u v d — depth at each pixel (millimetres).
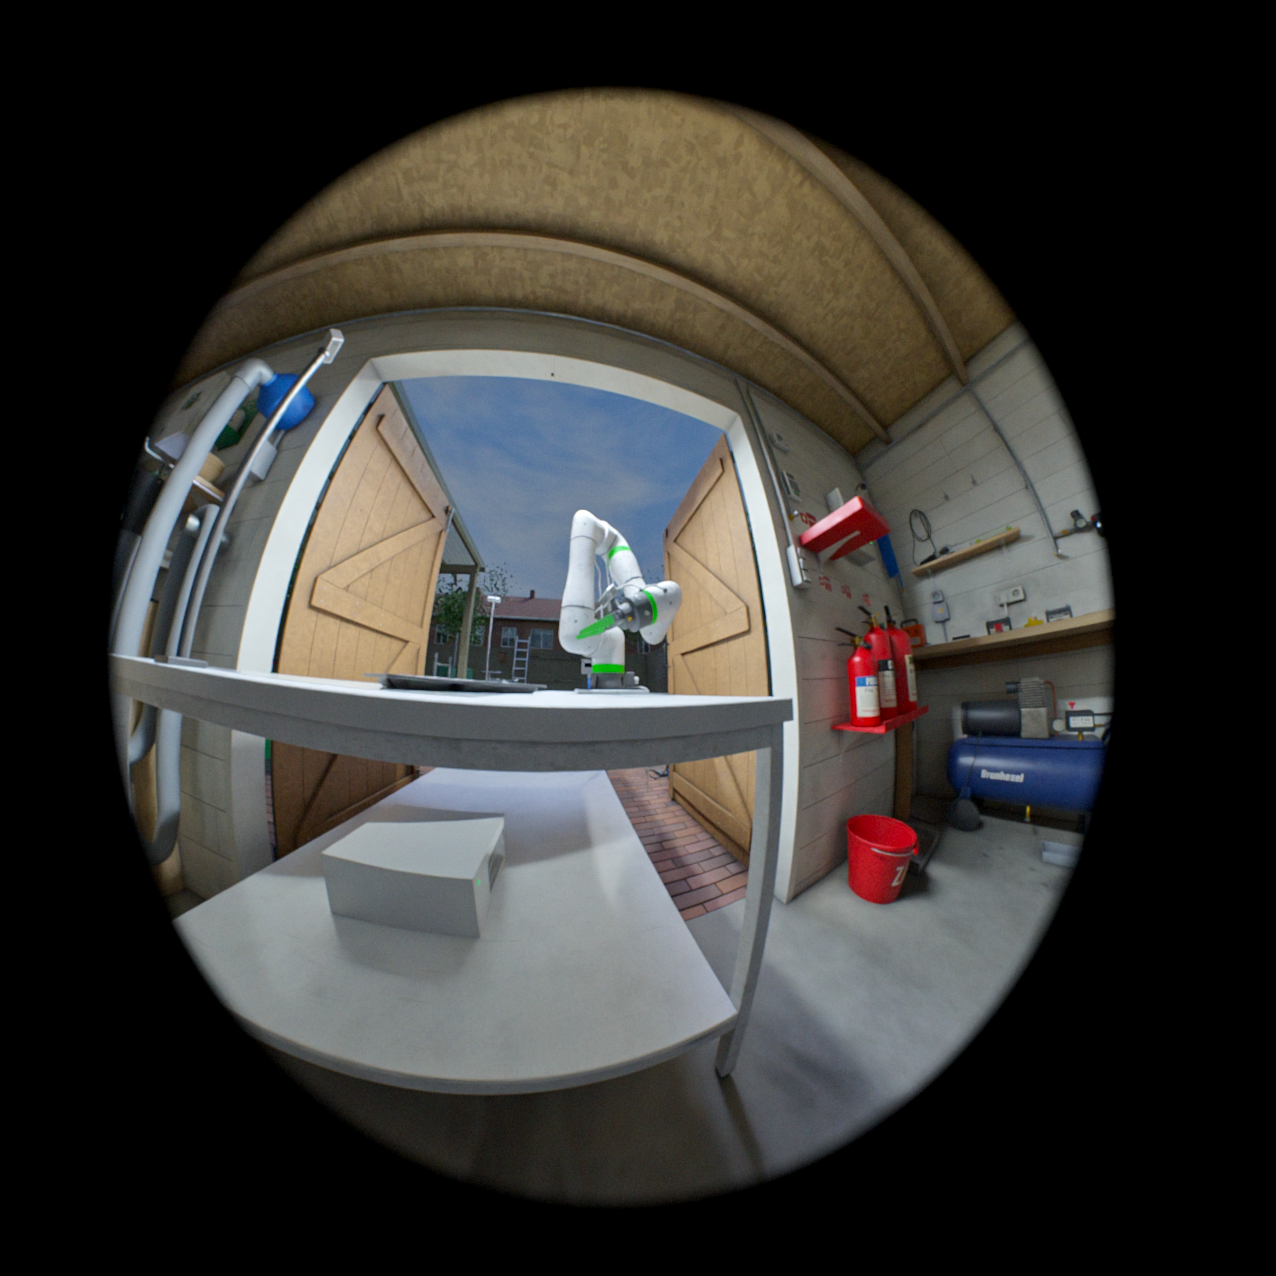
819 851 621
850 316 532
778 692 749
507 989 238
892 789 800
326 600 581
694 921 567
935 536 836
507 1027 179
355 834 359
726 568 1070
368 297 444
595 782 1305
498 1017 190
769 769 266
